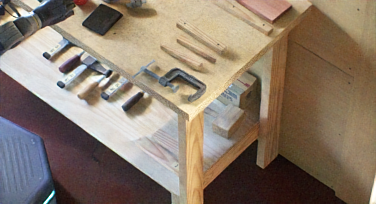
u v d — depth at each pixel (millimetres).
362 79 3707
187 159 3731
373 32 3522
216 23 3606
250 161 4367
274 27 3592
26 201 3955
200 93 3394
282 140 4305
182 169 3789
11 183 4004
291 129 4214
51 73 4305
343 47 3693
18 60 4350
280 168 4344
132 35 3575
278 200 4248
